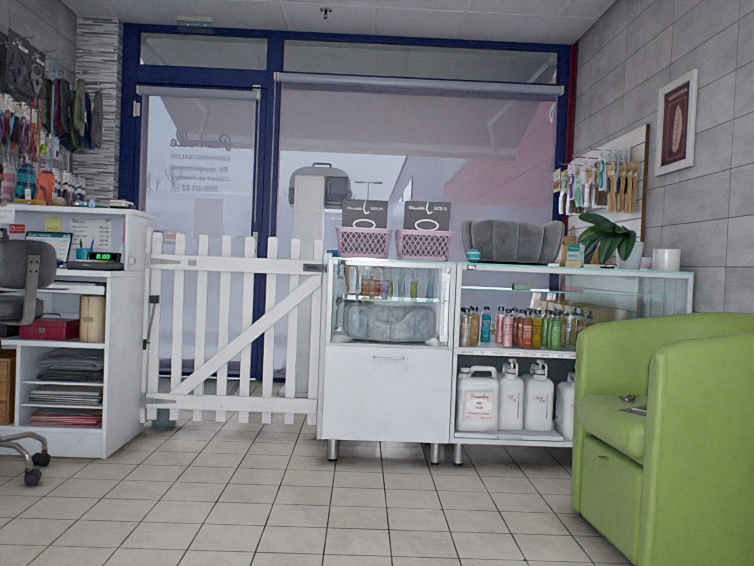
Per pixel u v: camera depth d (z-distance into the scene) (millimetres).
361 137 6535
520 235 3000
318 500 2492
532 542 2186
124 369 3084
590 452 2309
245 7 4466
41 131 4018
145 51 5320
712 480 1903
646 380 2430
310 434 3445
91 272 2859
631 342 2423
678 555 1910
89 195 4779
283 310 3335
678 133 3197
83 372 2943
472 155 6707
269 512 2353
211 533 2152
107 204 4783
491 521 2354
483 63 5332
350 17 4569
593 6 4211
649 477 1900
